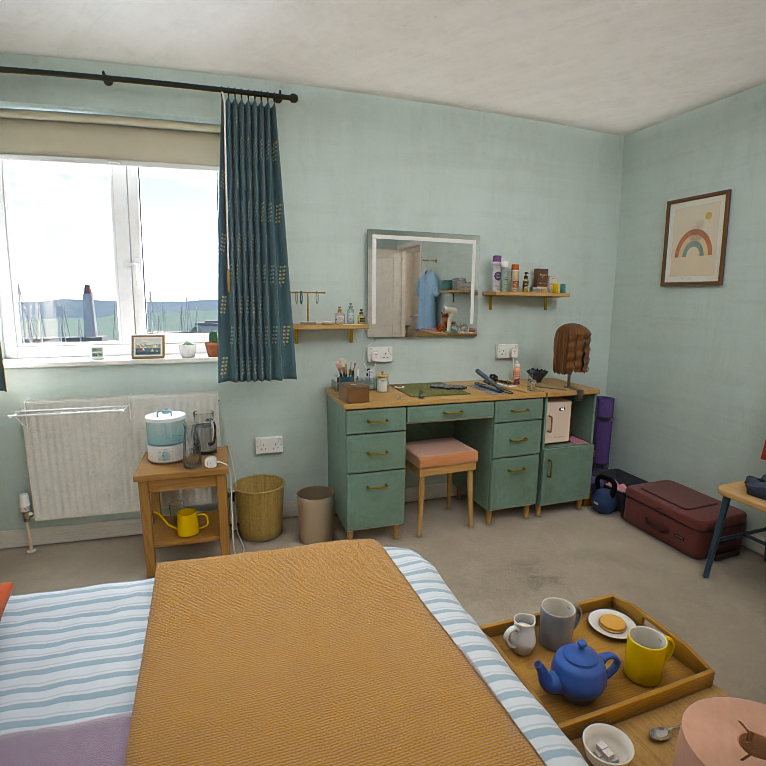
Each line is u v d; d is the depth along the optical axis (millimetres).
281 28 1916
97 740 668
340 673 795
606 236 3206
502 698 777
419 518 2574
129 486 2415
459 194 2827
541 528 2694
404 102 2637
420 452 2592
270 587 1050
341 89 2512
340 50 2099
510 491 2696
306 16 1830
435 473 2559
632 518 2717
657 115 2743
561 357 2743
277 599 1007
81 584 2080
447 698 744
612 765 776
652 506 2579
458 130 2761
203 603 987
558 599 1147
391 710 720
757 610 1932
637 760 824
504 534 2624
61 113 2177
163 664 808
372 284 2713
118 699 758
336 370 2764
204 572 1096
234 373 2385
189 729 676
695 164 2648
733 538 2339
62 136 2225
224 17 1829
